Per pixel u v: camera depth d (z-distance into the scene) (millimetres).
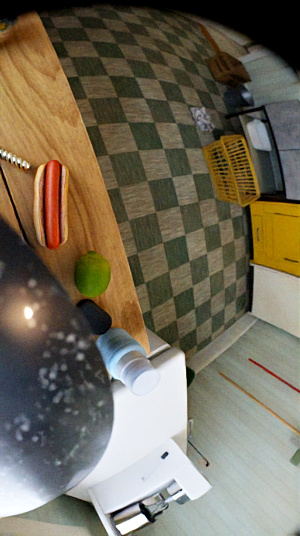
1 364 66
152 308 1564
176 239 1446
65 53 609
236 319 2180
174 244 1453
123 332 374
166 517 780
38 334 76
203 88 1027
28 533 311
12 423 72
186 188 1333
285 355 1510
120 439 553
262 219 1491
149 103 978
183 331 1808
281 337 1714
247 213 1643
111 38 604
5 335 67
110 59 723
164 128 1095
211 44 744
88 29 506
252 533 413
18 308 70
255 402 1294
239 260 1855
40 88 190
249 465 879
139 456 663
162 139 1124
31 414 76
